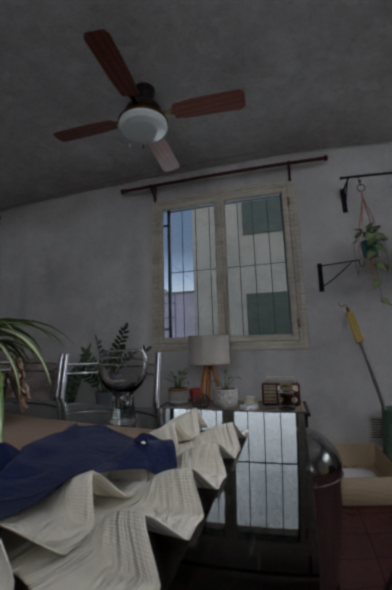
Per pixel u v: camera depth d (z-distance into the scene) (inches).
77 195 121.64
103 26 53.61
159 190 111.11
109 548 8.21
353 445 80.64
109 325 108.77
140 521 7.82
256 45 59.20
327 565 33.76
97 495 12.22
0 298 125.68
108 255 113.18
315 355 88.27
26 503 10.84
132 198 113.90
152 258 107.32
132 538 7.83
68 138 76.03
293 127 85.83
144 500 11.74
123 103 75.32
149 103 66.53
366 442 80.78
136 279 108.42
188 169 107.61
